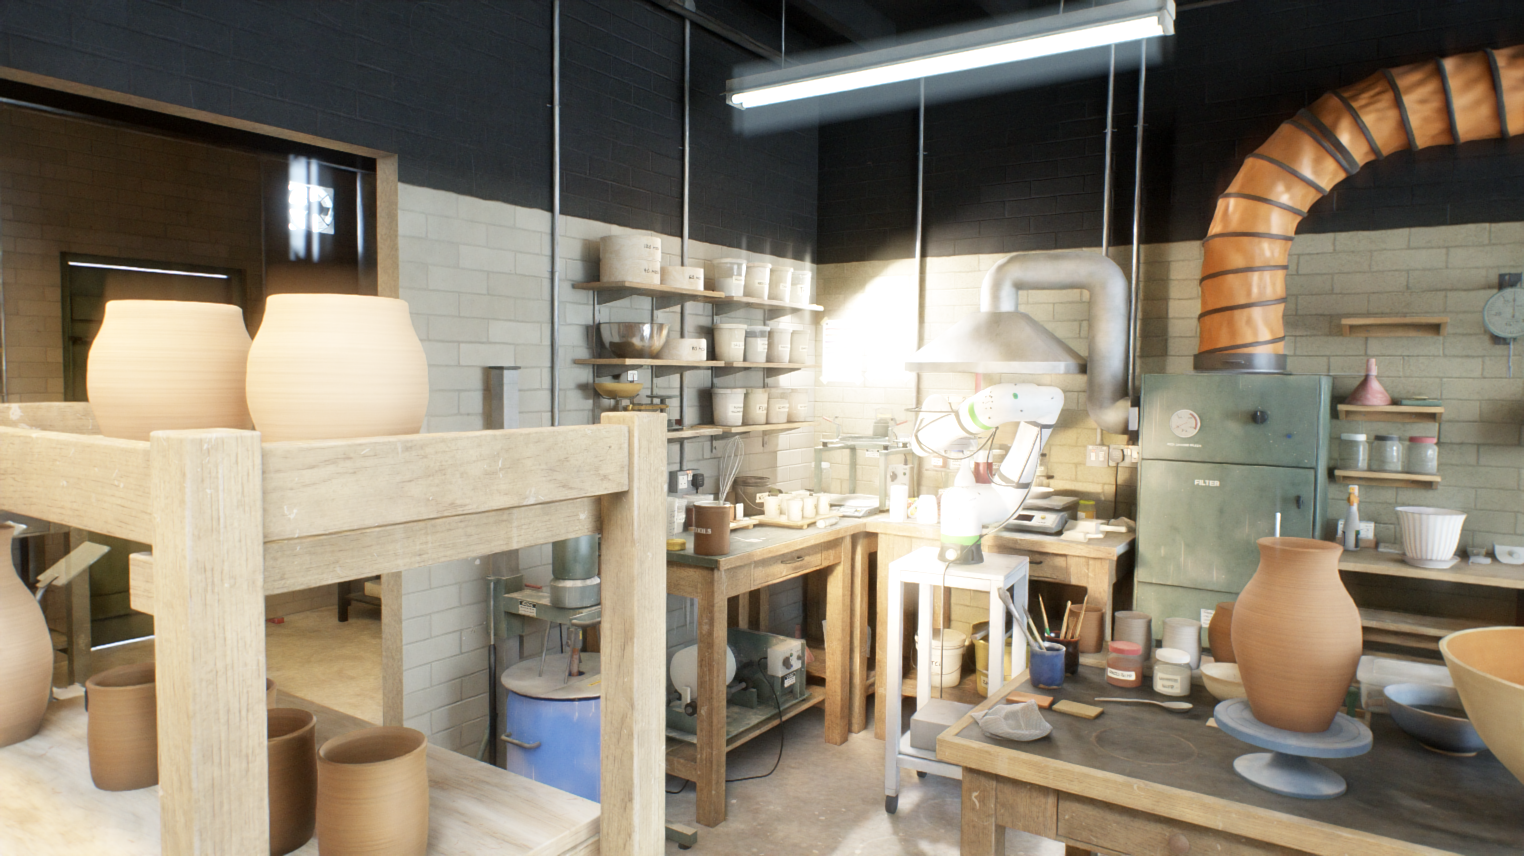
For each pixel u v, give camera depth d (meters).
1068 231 3.991
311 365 0.743
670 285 3.467
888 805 3.210
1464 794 1.658
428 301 2.833
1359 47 3.393
